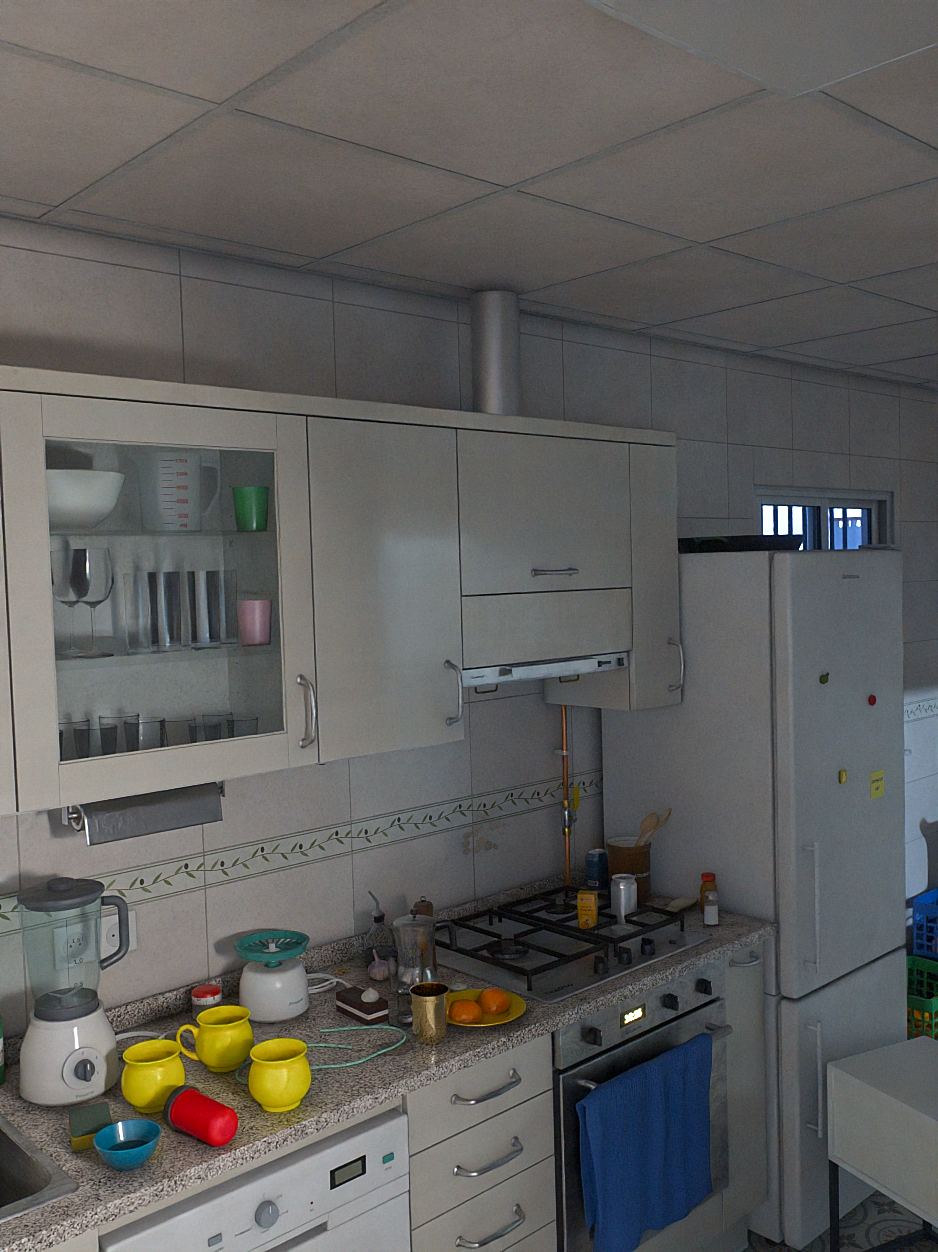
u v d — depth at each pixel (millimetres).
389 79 1627
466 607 2565
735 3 1380
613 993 2487
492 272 2702
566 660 2806
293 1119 1947
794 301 3095
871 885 3164
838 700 3026
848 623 3055
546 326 3197
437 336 2924
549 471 2738
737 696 2990
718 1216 2838
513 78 1636
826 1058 3015
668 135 1870
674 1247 2717
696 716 3091
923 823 4799
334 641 2316
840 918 3052
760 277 2824
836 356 3956
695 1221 2773
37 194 2068
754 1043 2934
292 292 2623
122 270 2342
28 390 1886
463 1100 2212
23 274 2205
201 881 2489
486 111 1751
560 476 2765
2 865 2196
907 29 1461
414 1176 2160
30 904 2004
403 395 2851
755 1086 2941
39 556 1904
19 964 2222
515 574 2666
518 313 2837
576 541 2808
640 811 3254
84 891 2052
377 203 2173
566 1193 2420
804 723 2914
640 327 3378
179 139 1821
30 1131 1931
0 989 2198
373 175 2019
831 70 1577
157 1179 1765
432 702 2498
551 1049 2413
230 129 1793
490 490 2606
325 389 2690
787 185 2137
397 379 2837
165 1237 1797
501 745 3104
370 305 2776
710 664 3048
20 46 1494
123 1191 1733
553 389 3220
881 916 3206
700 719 3082
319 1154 1999
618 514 2914
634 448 2953
